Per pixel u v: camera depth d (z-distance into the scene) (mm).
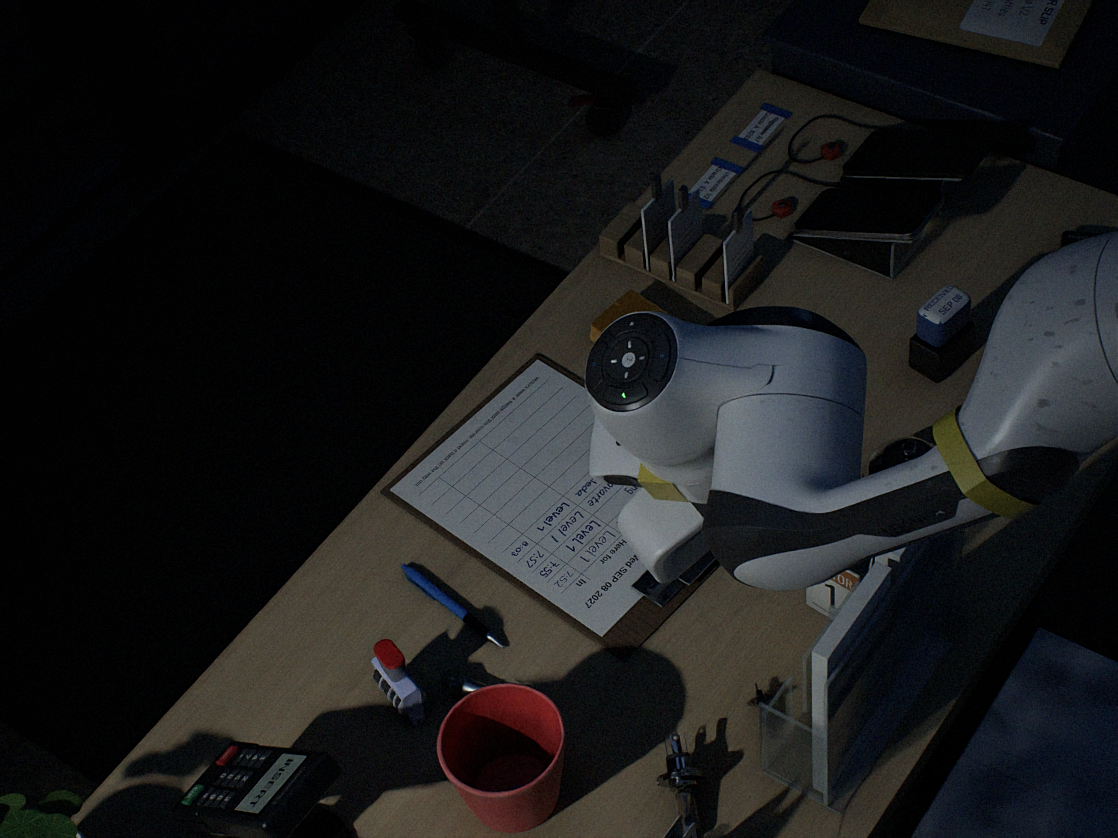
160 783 1719
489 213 3535
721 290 2001
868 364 1947
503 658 1765
